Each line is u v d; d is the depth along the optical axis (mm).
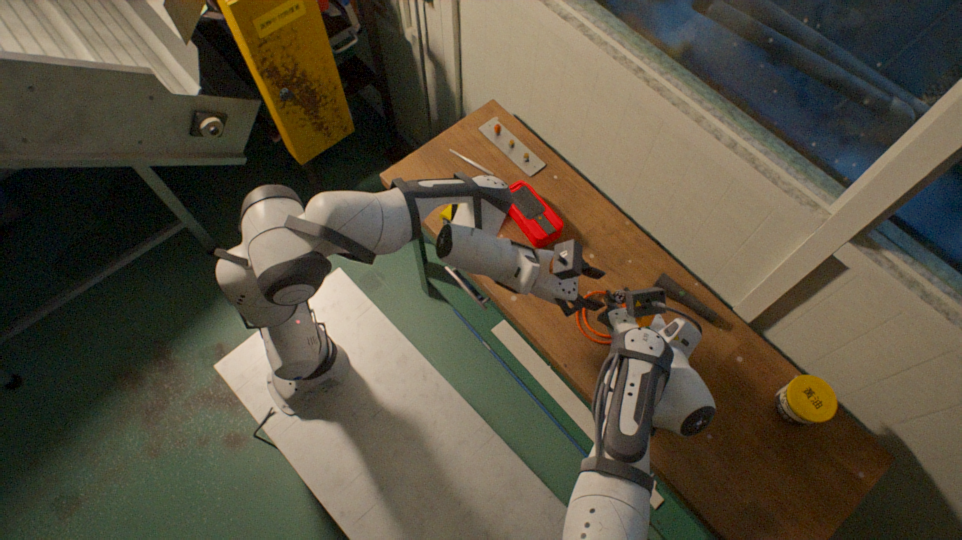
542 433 2108
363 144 2653
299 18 1622
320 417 1535
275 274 937
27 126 1549
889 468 1414
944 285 1023
